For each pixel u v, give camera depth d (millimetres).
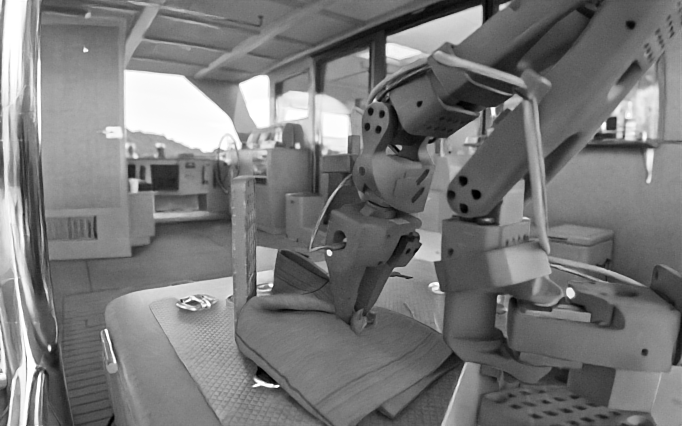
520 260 188
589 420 164
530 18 167
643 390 163
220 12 3039
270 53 4245
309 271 365
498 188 178
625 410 167
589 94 150
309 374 230
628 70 164
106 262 2854
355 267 259
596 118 176
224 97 5675
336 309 294
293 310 316
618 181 1876
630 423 156
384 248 259
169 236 3960
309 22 3286
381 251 258
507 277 186
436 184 4698
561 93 156
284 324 276
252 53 4230
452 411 200
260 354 251
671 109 1638
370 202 274
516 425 170
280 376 234
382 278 297
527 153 166
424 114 216
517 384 196
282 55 4324
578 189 2052
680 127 1614
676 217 1660
